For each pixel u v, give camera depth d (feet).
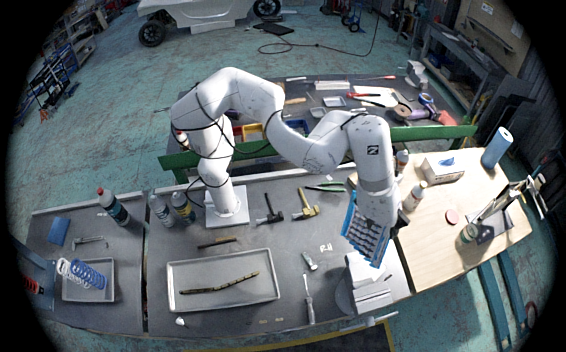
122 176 7.623
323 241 3.375
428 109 4.896
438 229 3.456
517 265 5.722
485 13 7.687
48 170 7.790
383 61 12.493
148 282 2.928
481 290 5.447
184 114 1.710
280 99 1.610
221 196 3.139
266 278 3.059
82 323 2.384
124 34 17.357
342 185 3.903
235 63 11.759
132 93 10.630
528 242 6.167
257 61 11.844
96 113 9.901
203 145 2.435
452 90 10.300
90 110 10.123
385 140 1.353
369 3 19.552
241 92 1.610
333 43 13.487
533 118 6.470
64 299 2.446
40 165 7.979
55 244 3.043
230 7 13.881
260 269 3.125
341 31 14.900
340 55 12.512
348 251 3.291
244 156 4.172
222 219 3.463
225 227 3.465
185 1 12.202
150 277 2.972
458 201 3.752
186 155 3.878
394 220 1.711
